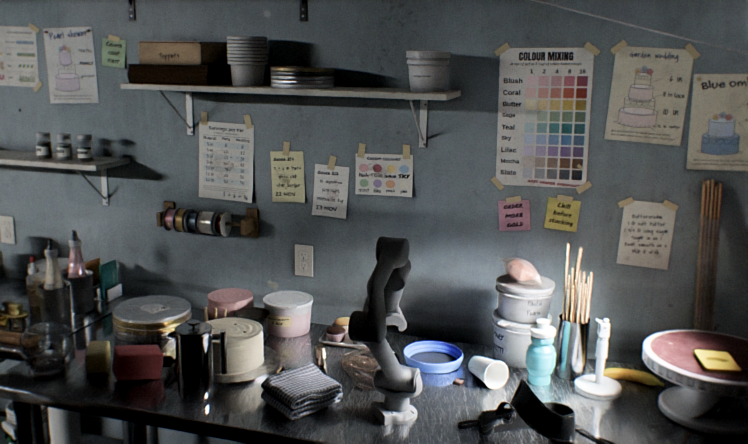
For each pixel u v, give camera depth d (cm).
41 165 269.0
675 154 223.7
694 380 183.0
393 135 248.7
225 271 279.2
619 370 219.6
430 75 223.5
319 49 250.1
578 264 221.1
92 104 281.3
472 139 241.1
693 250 227.9
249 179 267.6
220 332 202.2
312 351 237.2
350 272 263.9
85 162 268.9
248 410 198.2
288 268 270.9
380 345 171.2
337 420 193.6
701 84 217.5
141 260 289.4
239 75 242.0
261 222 270.3
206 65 242.1
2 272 311.6
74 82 281.2
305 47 251.4
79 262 266.4
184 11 262.0
